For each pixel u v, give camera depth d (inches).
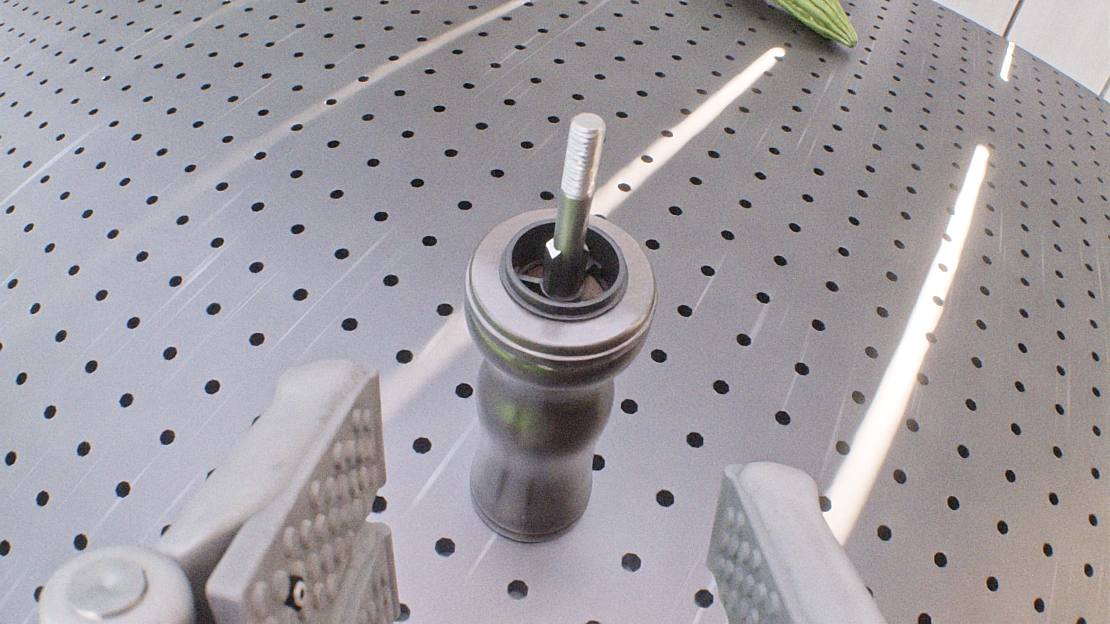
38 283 9.39
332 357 9.49
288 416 3.01
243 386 8.97
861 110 15.59
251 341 9.54
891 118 15.64
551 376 5.44
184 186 11.18
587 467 7.61
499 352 5.47
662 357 10.44
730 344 10.59
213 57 13.82
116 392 8.52
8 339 8.62
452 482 8.62
